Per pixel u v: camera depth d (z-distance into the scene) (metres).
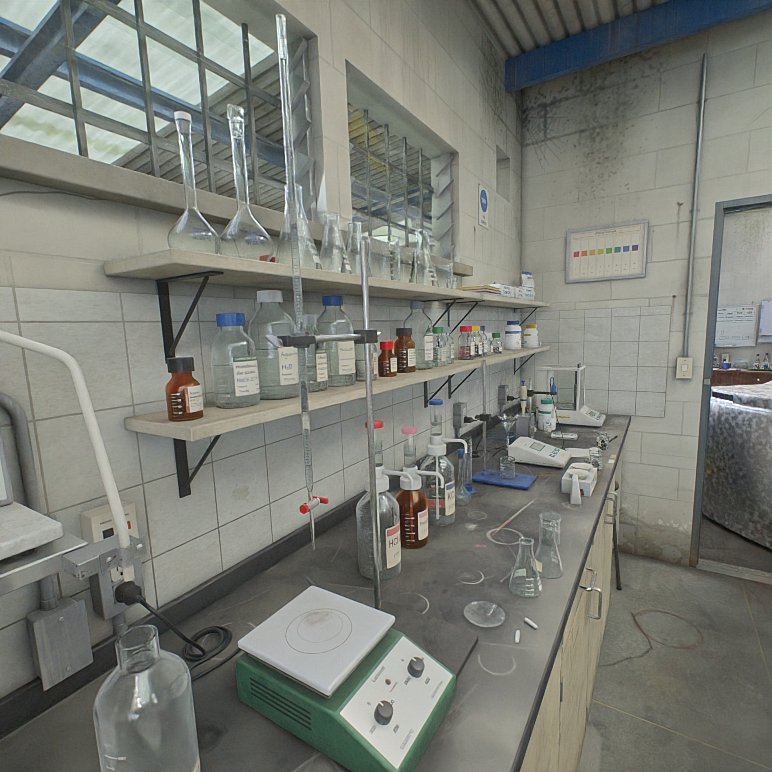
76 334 0.708
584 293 2.702
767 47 2.120
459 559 1.077
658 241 2.463
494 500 1.434
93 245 0.728
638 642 2.007
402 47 1.513
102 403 0.747
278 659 0.620
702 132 2.294
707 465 3.159
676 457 2.564
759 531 2.764
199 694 0.698
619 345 2.634
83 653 0.697
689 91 2.299
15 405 0.629
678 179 2.376
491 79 2.254
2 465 0.531
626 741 1.536
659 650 1.954
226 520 0.977
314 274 0.895
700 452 2.499
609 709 1.665
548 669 0.732
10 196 0.634
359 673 0.625
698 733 1.557
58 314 0.686
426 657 0.676
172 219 0.842
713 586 2.407
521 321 2.924
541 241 2.792
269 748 0.604
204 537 0.931
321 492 1.252
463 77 1.958
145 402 0.809
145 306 0.801
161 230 0.825
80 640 0.692
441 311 1.870
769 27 2.107
